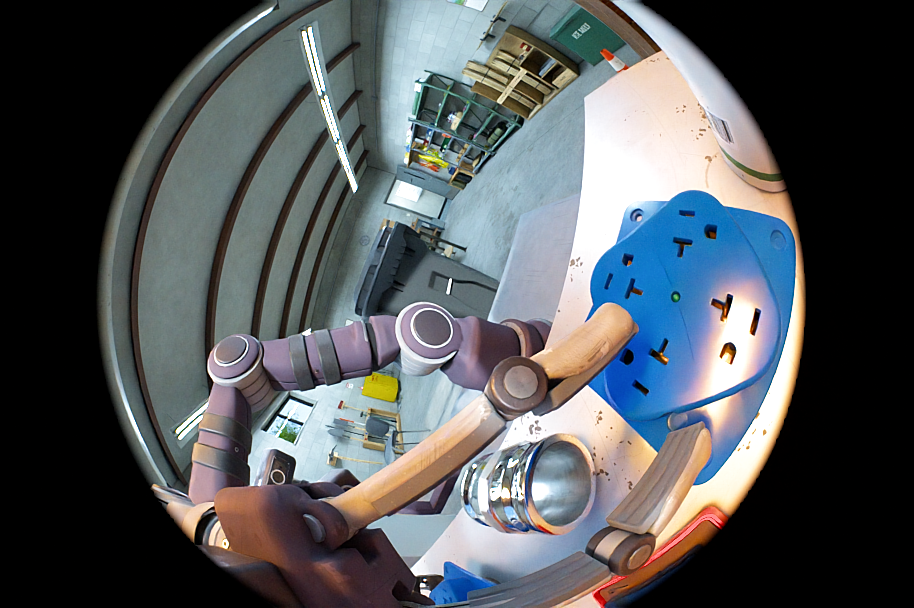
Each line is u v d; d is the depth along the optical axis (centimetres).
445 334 20.7
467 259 320.8
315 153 263.2
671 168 7.4
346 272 622.0
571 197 41.7
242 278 212.4
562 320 16.1
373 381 492.9
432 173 571.8
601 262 8.6
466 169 448.3
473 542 12.5
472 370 21.0
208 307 143.5
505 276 63.0
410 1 67.7
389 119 354.0
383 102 298.0
